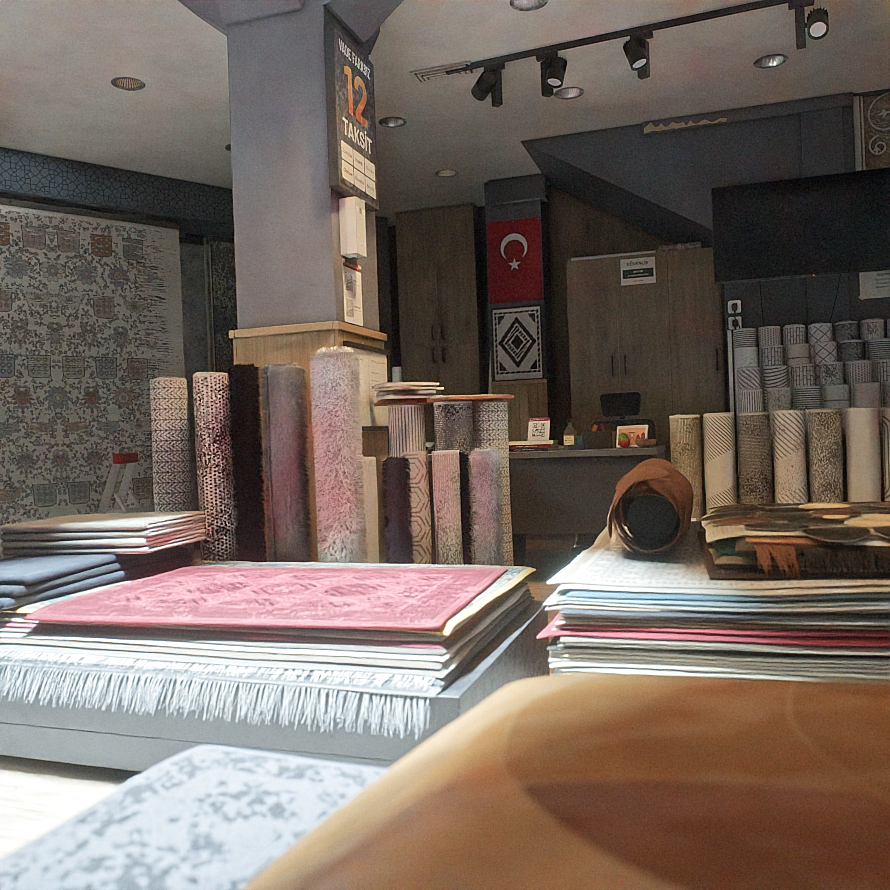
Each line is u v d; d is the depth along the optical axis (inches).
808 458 172.99
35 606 95.31
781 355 199.76
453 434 132.21
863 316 212.01
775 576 77.71
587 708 34.47
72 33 165.66
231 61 140.72
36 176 231.91
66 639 88.93
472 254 300.39
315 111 136.08
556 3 161.86
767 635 71.16
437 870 20.96
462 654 80.03
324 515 124.81
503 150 245.87
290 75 137.32
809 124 213.73
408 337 308.96
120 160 240.99
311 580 104.06
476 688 76.66
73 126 213.87
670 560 92.16
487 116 218.93
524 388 274.11
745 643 71.58
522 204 273.12
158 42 171.14
